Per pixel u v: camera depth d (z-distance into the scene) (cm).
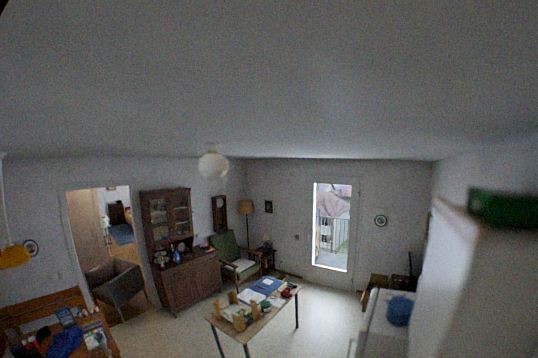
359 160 308.4
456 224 45.5
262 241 405.1
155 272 205.1
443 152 128.6
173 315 212.5
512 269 28.1
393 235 293.5
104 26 9.0
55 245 94.5
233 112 49.8
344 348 195.8
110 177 165.4
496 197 38.9
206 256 269.4
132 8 8.8
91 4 5.8
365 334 102.6
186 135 81.0
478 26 11.6
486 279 30.9
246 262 340.6
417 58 20.7
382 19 14.6
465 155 115.7
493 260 30.3
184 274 229.5
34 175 74.8
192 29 14.7
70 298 98.0
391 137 86.3
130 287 191.2
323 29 17.2
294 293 215.5
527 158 45.1
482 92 25.5
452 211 50.6
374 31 16.8
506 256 28.9
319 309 277.5
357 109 47.3
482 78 21.1
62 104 19.2
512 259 28.2
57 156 95.2
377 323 108.2
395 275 284.6
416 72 24.6
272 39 18.9
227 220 367.1
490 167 76.6
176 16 12.0
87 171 136.4
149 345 144.8
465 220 38.9
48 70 9.1
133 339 142.1
